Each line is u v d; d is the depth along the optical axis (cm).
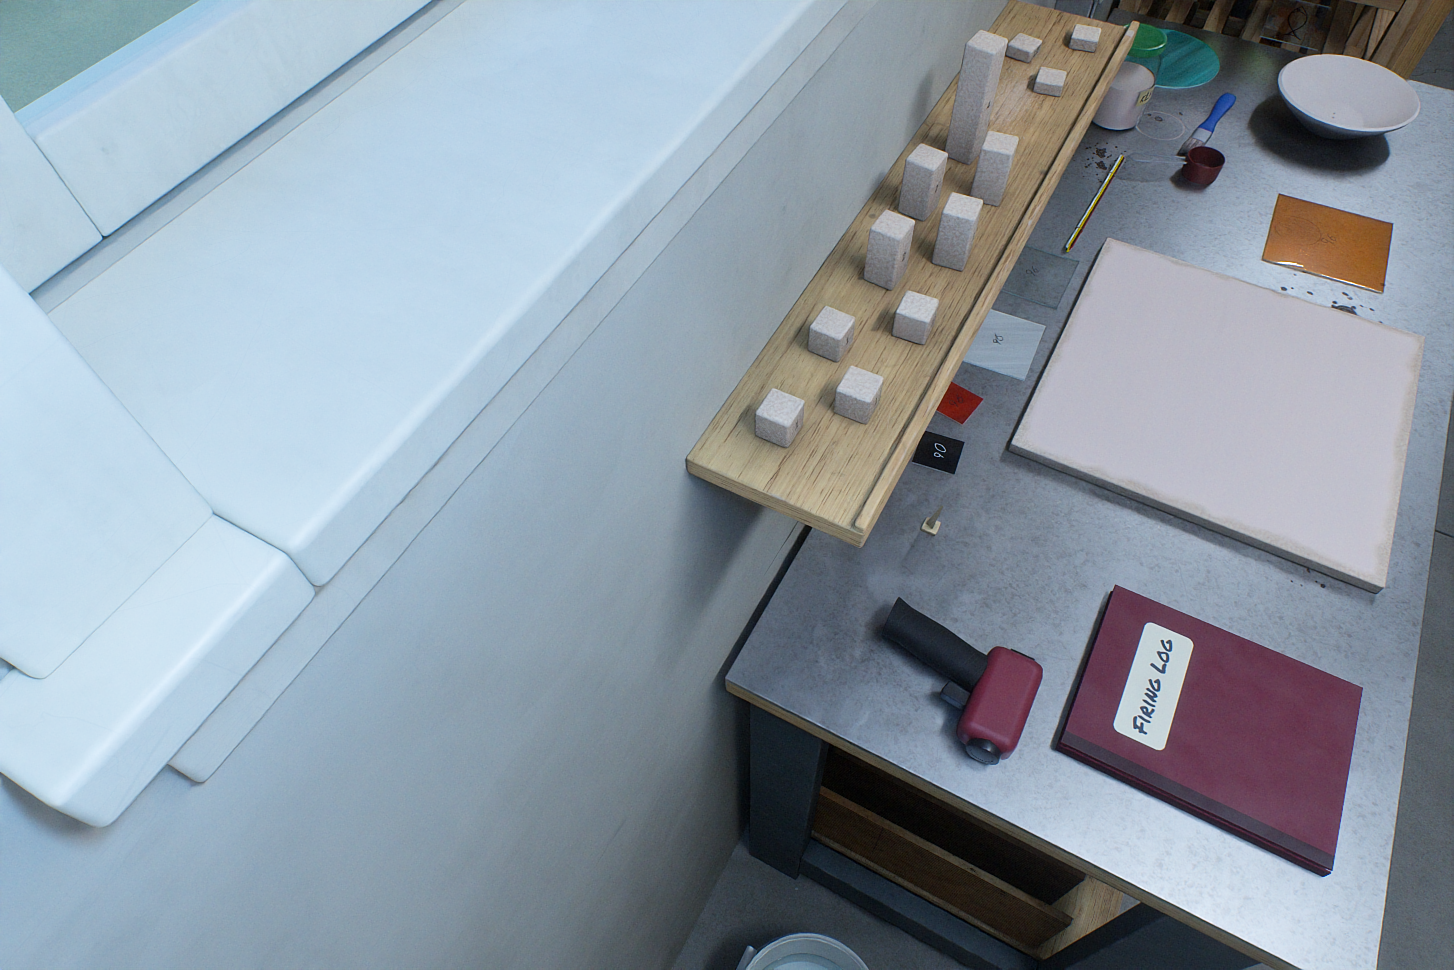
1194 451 105.8
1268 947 78.1
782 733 105.3
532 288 31.3
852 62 61.2
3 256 29.7
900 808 136.5
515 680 51.7
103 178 31.6
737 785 135.7
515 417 38.1
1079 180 136.3
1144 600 95.1
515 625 49.0
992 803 85.1
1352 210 131.9
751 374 66.1
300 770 36.7
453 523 39.7
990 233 74.5
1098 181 136.1
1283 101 147.0
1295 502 101.7
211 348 29.8
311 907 41.6
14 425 20.0
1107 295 120.3
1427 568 98.7
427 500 34.8
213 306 30.9
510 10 41.4
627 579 61.3
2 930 26.7
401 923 50.7
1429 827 160.6
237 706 29.8
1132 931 99.0
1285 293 120.2
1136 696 89.2
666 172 36.0
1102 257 124.5
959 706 88.4
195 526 25.5
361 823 42.6
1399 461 104.8
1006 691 87.1
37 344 19.7
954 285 71.1
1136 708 88.5
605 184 34.3
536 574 48.8
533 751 58.3
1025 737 88.6
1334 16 172.3
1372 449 105.7
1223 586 97.7
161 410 28.3
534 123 36.5
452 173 34.8
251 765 33.9
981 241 73.9
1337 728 87.2
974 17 85.1
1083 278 124.5
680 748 94.0
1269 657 91.4
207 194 34.2
